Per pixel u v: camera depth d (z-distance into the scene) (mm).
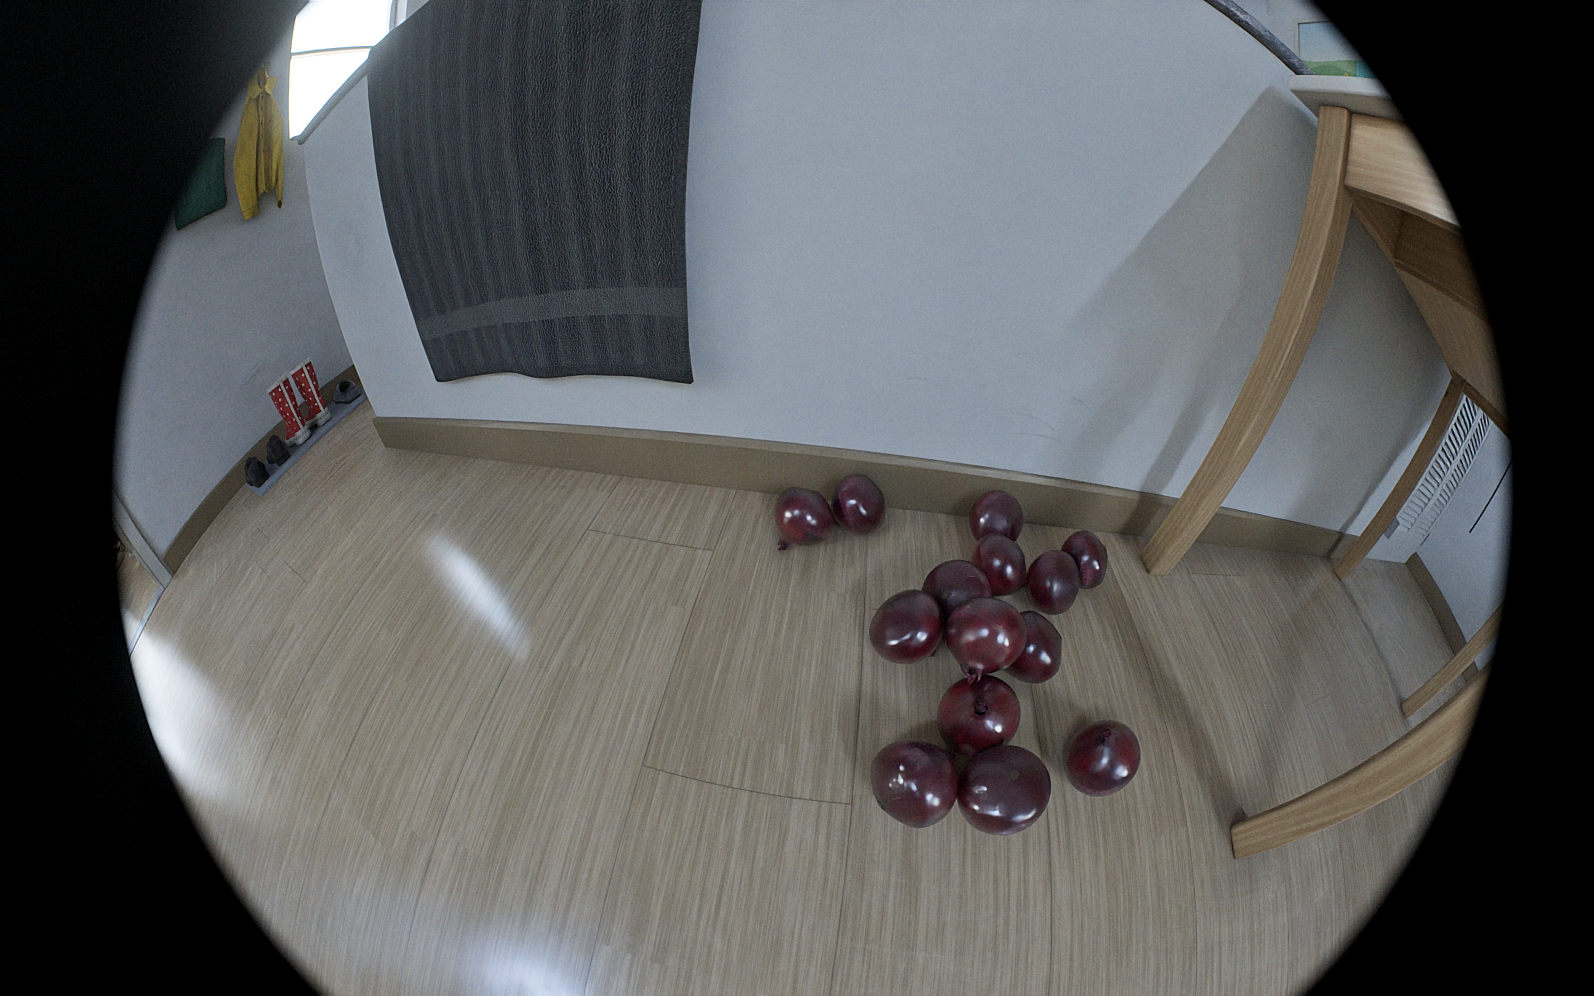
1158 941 130
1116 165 251
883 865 246
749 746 326
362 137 202
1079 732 296
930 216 335
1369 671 244
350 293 391
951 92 245
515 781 259
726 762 312
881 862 248
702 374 486
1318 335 259
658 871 228
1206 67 126
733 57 239
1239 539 522
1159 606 444
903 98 258
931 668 394
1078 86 207
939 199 322
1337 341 246
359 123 182
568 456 589
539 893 185
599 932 174
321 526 436
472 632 368
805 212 349
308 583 340
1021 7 163
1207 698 326
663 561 483
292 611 292
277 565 337
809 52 234
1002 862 238
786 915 211
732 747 324
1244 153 173
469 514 513
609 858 228
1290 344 226
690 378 451
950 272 370
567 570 458
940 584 406
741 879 233
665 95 250
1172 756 282
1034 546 531
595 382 507
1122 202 275
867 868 244
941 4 180
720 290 413
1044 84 216
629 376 497
